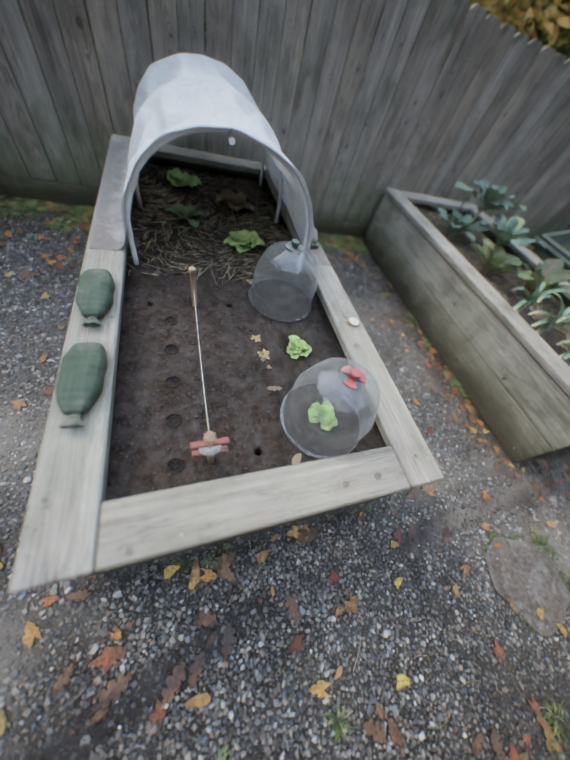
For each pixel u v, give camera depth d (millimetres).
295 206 1372
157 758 739
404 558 1176
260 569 1034
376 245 2593
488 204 2200
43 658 790
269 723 824
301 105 1847
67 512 593
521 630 1128
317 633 968
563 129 2407
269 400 981
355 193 2439
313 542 1130
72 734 727
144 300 1107
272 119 1873
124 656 827
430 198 2513
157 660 838
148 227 1386
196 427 861
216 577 980
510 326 1555
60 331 1398
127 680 798
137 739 751
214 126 868
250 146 1968
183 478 767
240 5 1449
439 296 1992
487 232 2620
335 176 2278
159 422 841
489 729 934
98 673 799
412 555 1186
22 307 1419
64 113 1620
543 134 2402
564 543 1395
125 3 1362
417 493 1362
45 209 1893
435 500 1367
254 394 980
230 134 917
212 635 895
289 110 1855
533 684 1029
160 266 1242
